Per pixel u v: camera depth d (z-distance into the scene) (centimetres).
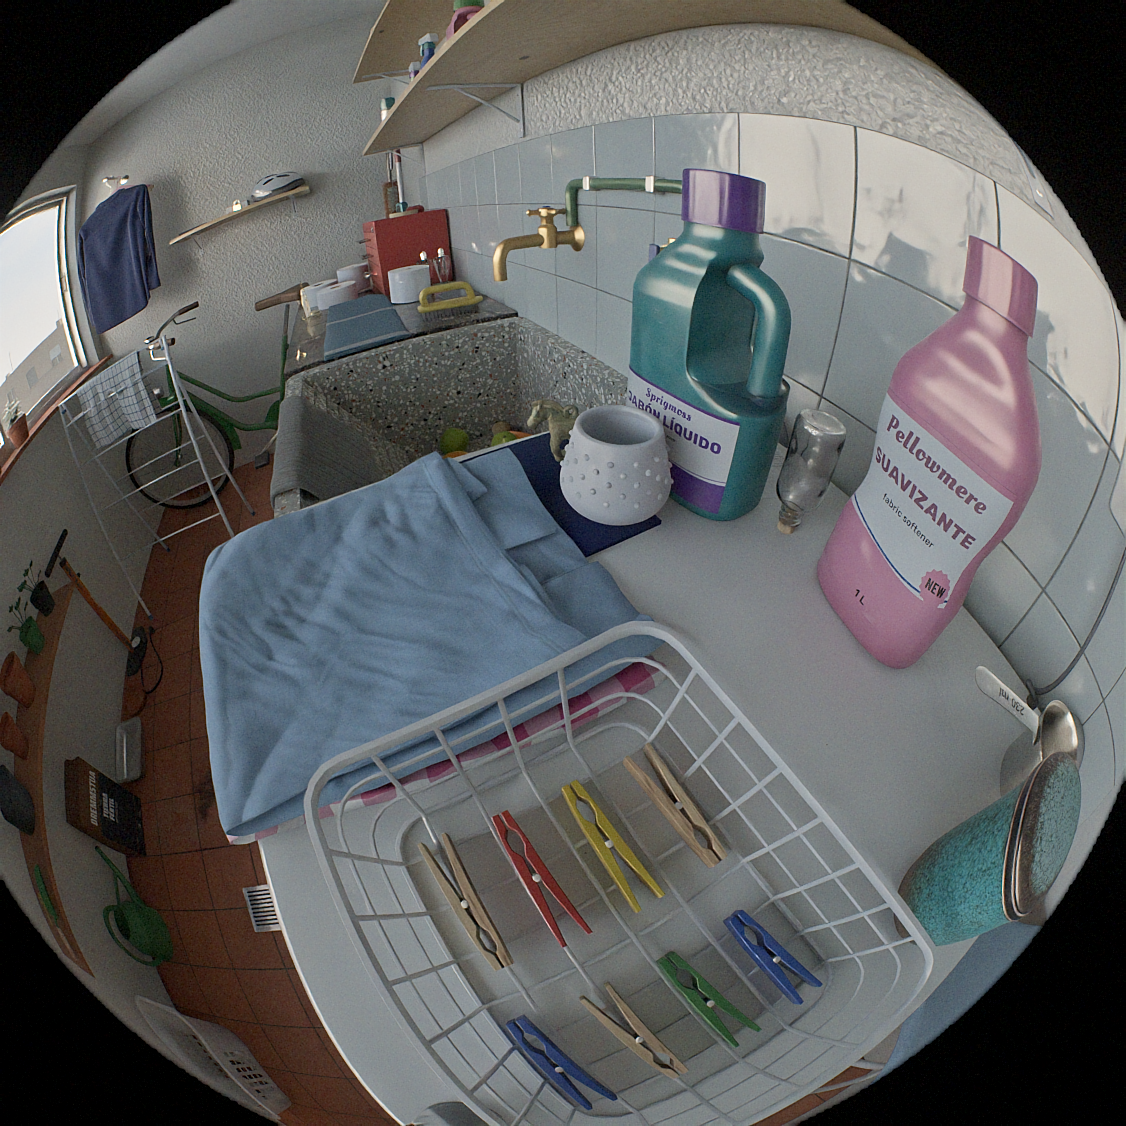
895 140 14.6
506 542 31.5
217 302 164.7
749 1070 7.3
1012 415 11.3
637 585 30.1
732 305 26.9
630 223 52.6
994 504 13.6
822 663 24.6
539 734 20.5
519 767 21.3
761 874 16.3
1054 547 17.0
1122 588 7.9
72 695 86.0
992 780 15.4
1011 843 5.8
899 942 7.8
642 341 30.9
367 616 27.0
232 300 168.6
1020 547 20.9
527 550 31.3
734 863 17.0
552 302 83.1
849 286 29.3
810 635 26.2
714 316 26.8
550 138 57.1
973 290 10.8
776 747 14.4
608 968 13.9
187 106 69.6
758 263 24.1
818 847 16.7
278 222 154.0
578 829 19.3
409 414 100.0
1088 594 13.0
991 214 10.7
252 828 17.2
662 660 25.9
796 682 23.9
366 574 29.2
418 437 104.9
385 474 83.2
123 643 127.5
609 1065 9.5
